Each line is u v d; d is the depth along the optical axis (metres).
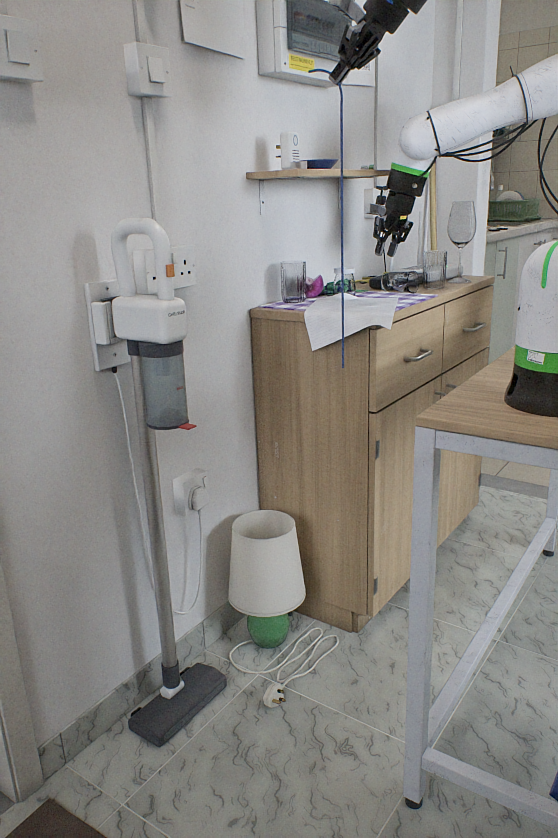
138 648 1.545
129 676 1.535
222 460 1.689
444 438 1.016
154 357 1.211
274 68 1.536
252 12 1.516
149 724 1.447
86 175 1.224
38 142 1.135
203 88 1.429
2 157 1.087
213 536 1.709
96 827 1.265
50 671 1.342
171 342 1.207
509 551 2.156
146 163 1.334
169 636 1.481
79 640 1.392
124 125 1.275
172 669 1.506
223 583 1.778
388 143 2.128
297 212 1.783
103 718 1.477
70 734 1.404
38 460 1.238
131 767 1.395
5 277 1.125
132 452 1.430
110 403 1.358
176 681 1.522
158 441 1.489
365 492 1.628
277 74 1.564
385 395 1.576
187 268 1.428
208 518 1.680
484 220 2.433
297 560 1.667
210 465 1.653
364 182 2.044
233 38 1.466
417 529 1.088
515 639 1.739
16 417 1.185
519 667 1.638
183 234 1.450
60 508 1.297
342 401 1.591
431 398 1.815
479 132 1.578
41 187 1.153
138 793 1.333
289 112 1.685
